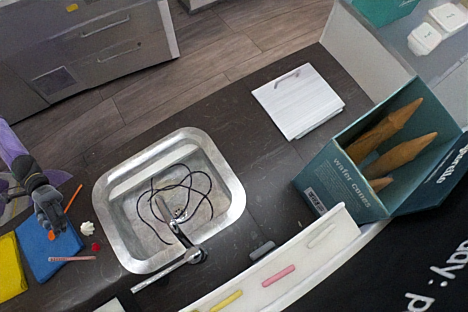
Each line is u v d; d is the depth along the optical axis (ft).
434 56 2.921
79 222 2.129
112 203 2.390
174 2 6.998
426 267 0.680
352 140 2.396
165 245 2.520
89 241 2.082
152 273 2.022
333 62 2.696
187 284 2.003
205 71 6.183
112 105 5.880
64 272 1.985
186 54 6.346
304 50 2.734
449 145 1.409
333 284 1.123
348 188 1.458
